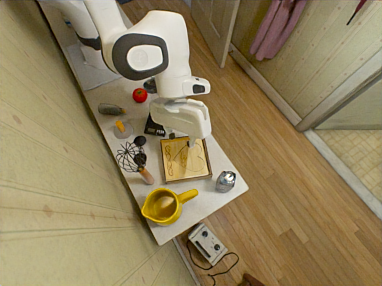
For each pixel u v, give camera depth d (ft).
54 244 0.638
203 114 1.538
